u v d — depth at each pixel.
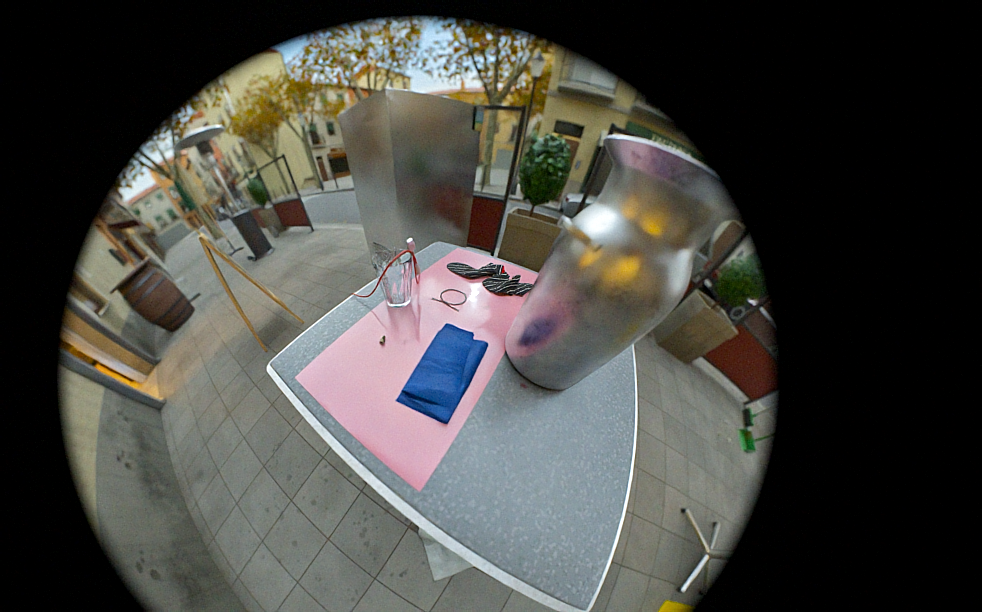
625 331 0.134
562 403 0.259
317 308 1.554
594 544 0.153
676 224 0.061
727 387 0.885
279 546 0.648
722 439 0.661
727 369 0.808
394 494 0.216
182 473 0.786
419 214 0.937
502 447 0.232
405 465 0.225
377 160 0.678
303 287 1.785
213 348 1.395
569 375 0.221
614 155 0.071
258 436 0.947
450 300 0.394
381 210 0.941
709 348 0.821
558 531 0.170
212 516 0.679
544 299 0.190
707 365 1.056
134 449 0.583
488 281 0.422
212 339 1.471
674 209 0.056
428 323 0.357
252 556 0.603
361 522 0.730
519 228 1.333
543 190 1.002
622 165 0.070
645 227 0.080
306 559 0.629
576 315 0.159
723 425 0.713
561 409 0.254
